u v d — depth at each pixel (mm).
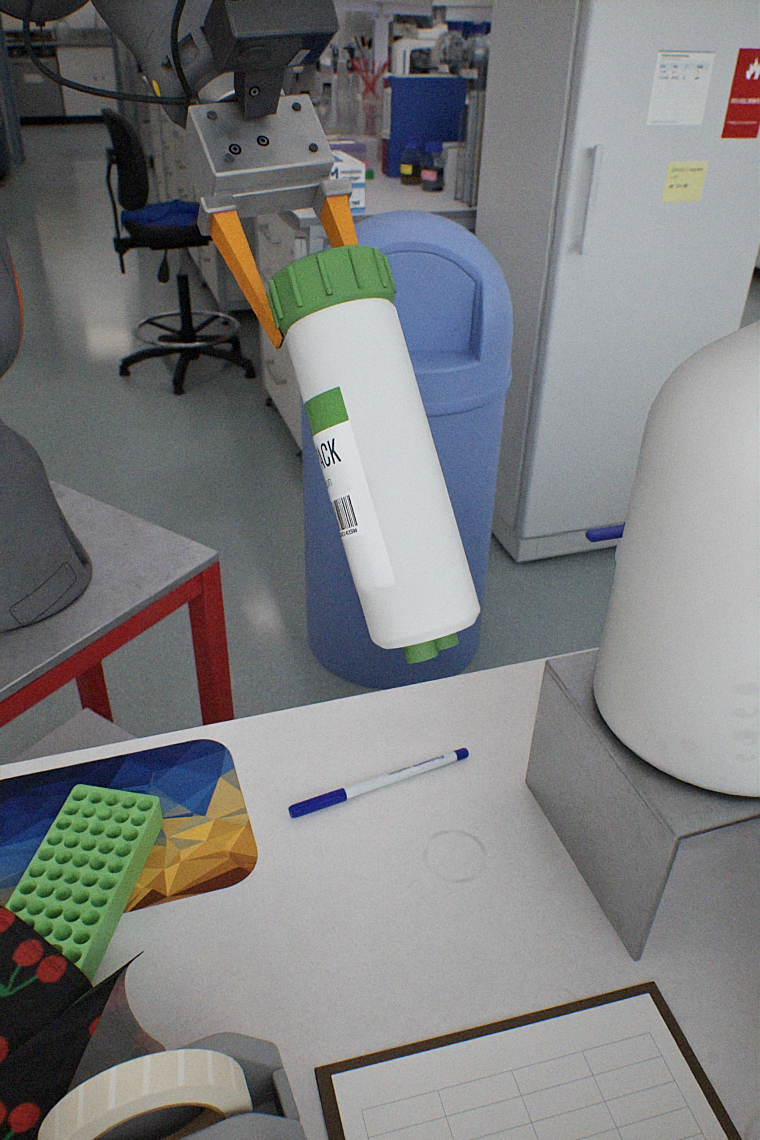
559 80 1968
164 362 3966
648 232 2131
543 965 580
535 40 2036
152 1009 549
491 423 1854
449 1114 496
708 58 1938
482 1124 492
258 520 2817
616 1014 547
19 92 10304
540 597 2491
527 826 677
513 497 2554
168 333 4294
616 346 2282
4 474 1057
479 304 1733
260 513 2854
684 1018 550
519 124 2173
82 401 3585
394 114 2859
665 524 482
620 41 1861
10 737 1992
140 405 3560
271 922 603
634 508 517
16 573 1110
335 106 3960
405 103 2850
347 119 4257
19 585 1116
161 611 1230
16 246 5673
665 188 2080
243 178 563
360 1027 543
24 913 571
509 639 2329
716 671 489
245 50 500
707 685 497
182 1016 546
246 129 566
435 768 726
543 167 2097
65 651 1097
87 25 10668
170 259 5446
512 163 2240
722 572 461
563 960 583
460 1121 493
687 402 462
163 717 2057
